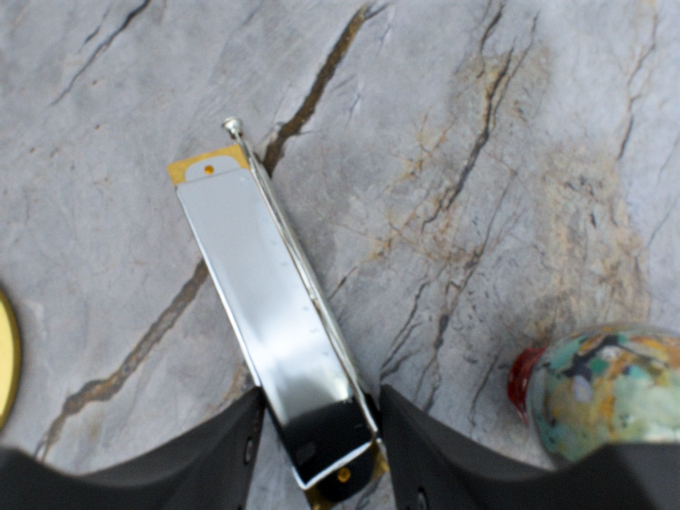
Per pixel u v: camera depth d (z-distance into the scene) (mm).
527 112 172
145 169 163
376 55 176
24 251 155
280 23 177
